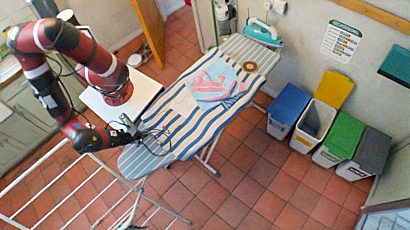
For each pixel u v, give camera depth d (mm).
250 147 1713
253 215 1298
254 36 1431
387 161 1352
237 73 1242
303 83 1686
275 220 1267
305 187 1441
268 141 1751
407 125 1209
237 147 1714
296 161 1607
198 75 1209
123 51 2534
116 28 2437
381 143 1247
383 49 1064
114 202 1293
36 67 537
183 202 1356
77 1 1890
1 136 1152
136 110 1078
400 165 1128
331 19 1186
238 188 1454
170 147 900
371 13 987
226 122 1020
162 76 2267
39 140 1469
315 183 1459
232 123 1883
